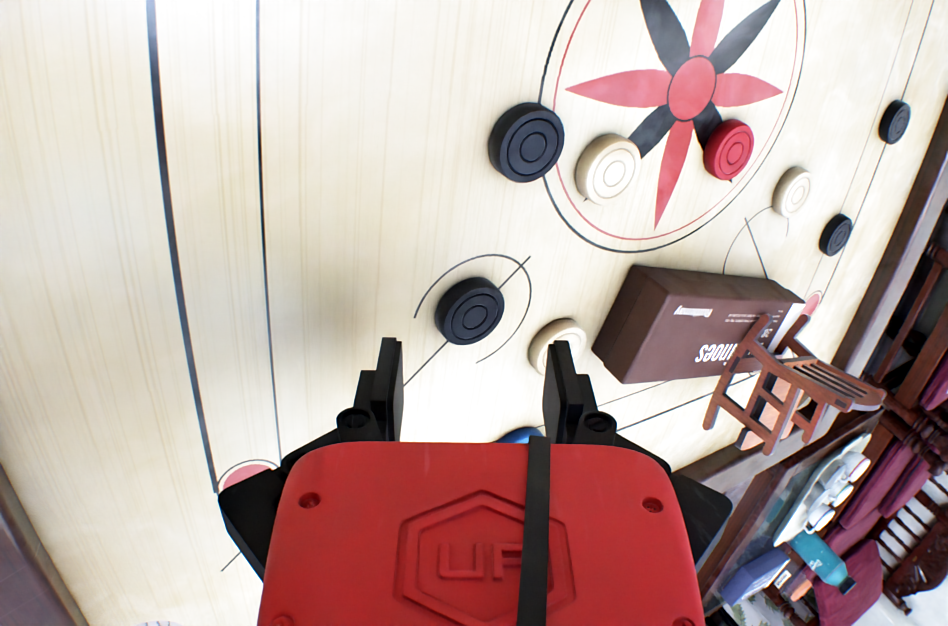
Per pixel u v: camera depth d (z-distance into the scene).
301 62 0.194
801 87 0.314
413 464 0.164
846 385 0.343
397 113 0.220
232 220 0.213
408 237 0.253
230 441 0.268
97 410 0.227
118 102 0.173
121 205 0.191
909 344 2.435
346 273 0.248
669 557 0.140
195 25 0.172
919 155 0.429
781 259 0.401
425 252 0.261
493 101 0.235
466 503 0.152
